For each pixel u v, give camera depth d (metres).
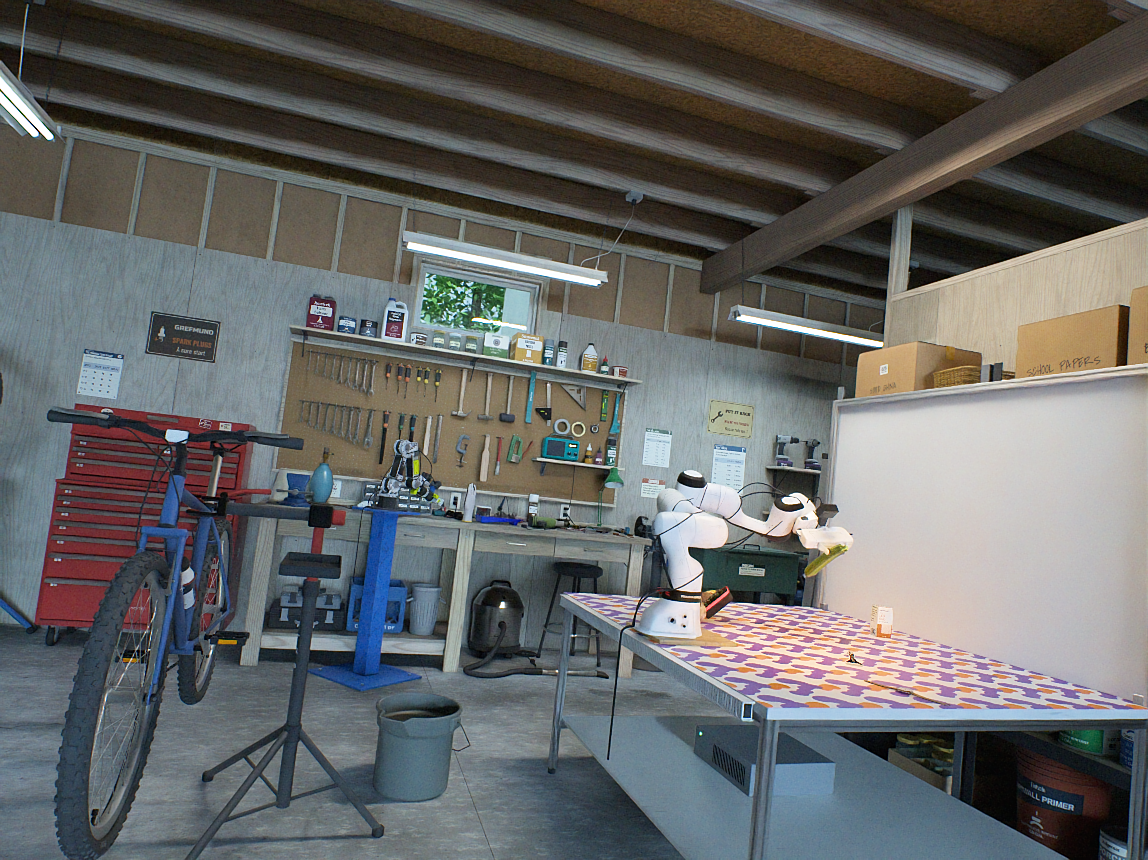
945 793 2.639
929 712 1.789
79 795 1.368
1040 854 2.208
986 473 2.712
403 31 3.539
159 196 4.614
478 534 4.473
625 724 3.041
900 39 2.947
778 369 5.907
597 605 2.837
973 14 2.980
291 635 4.168
